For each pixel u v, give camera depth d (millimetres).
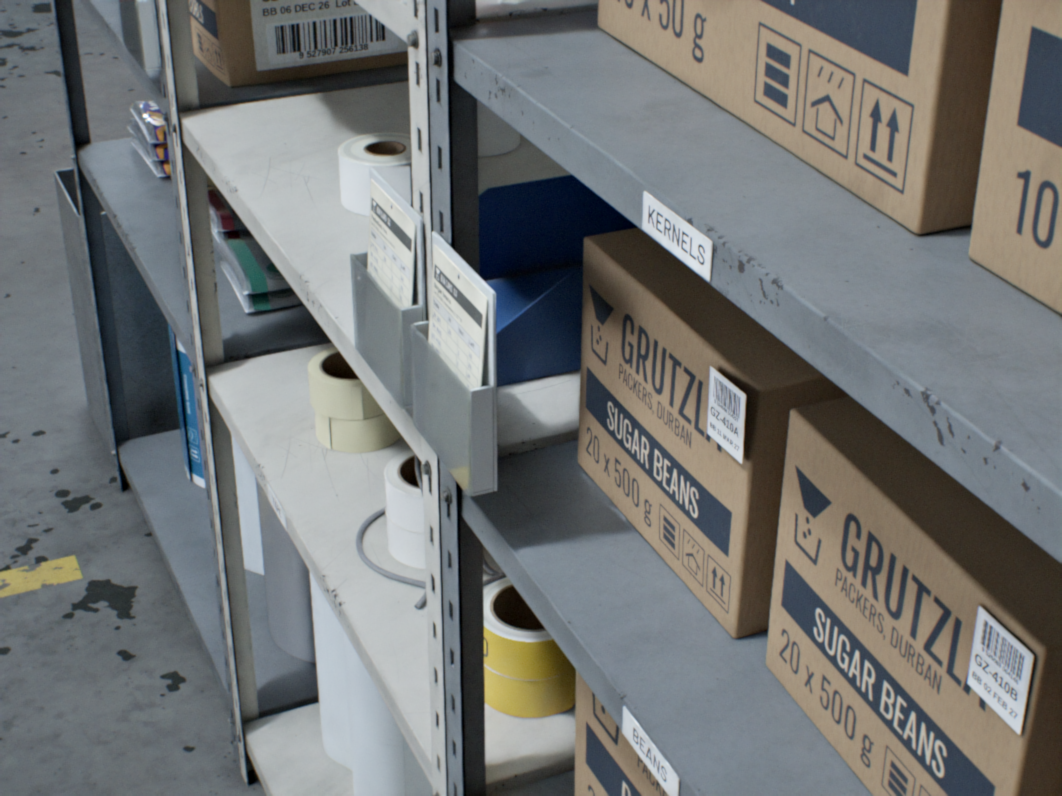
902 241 839
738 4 965
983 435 671
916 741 939
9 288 4118
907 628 926
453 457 1214
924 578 902
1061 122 734
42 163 4858
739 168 925
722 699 1082
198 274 2178
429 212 1232
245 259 2409
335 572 1824
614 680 1098
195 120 2039
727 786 1010
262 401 2158
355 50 2189
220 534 2339
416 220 1248
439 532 1379
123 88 5448
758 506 1087
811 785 1011
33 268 4221
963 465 687
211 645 2710
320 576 1830
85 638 2887
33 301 4054
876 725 980
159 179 2831
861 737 1000
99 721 2696
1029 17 741
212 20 2125
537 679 1586
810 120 916
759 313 818
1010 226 782
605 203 1646
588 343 1268
